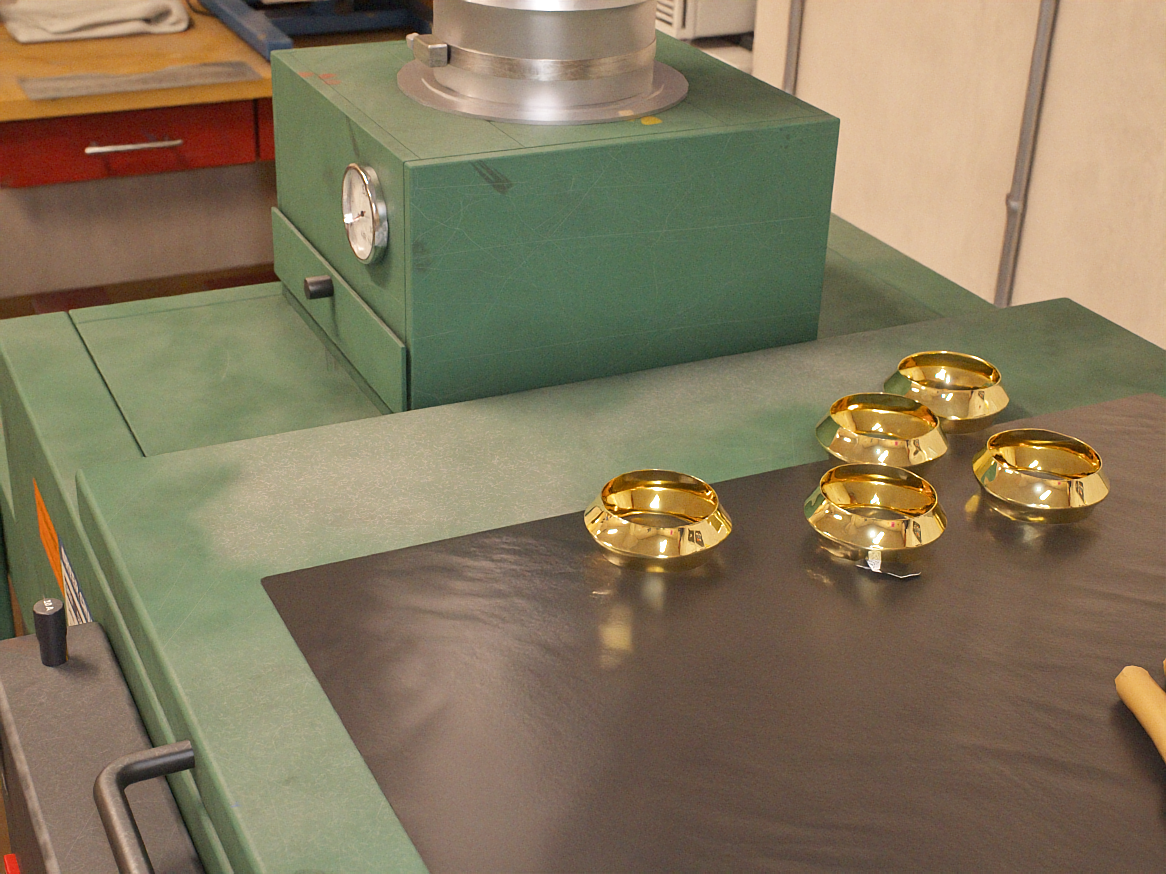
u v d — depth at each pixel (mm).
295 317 1337
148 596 897
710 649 870
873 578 938
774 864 726
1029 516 996
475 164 1069
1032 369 1200
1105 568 956
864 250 1517
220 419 1174
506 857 724
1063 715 829
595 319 1159
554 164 1094
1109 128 1946
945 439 1050
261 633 870
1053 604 920
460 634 874
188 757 802
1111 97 1934
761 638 881
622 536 924
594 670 850
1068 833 751
